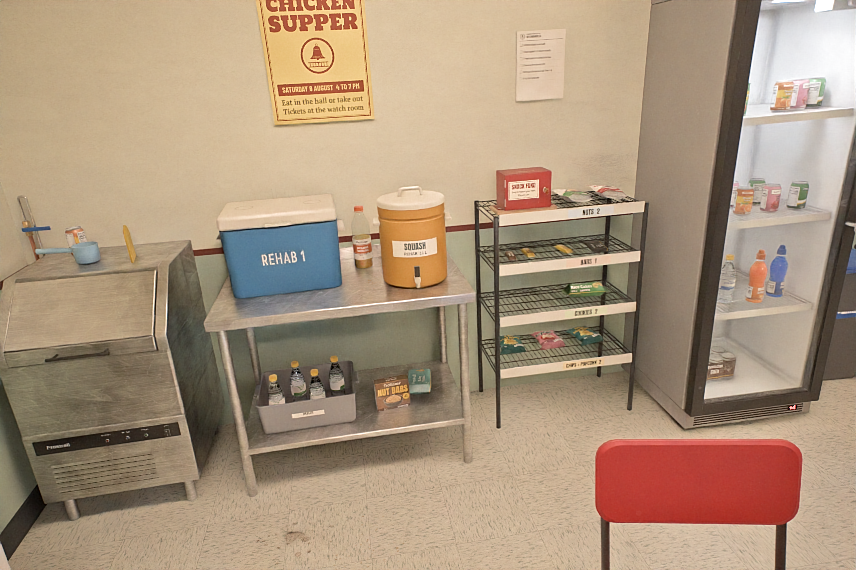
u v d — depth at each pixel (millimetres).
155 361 2090
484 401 2916
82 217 2424
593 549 2005
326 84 2376
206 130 2382
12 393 2048
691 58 2247
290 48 2310
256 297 2248
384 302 2124
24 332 2021
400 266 2208
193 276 2494
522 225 2746
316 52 2330
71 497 2223
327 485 2386
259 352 2755
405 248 2174
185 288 2357
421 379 2609
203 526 2214
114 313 2072
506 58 2472
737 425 2627
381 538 2100
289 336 2752
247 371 2779
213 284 2607
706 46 2155
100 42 2221
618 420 2704
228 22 2262
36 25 2173
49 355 2016
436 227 2186
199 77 2312
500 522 2141
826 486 2246
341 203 2572
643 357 2859
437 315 2838
